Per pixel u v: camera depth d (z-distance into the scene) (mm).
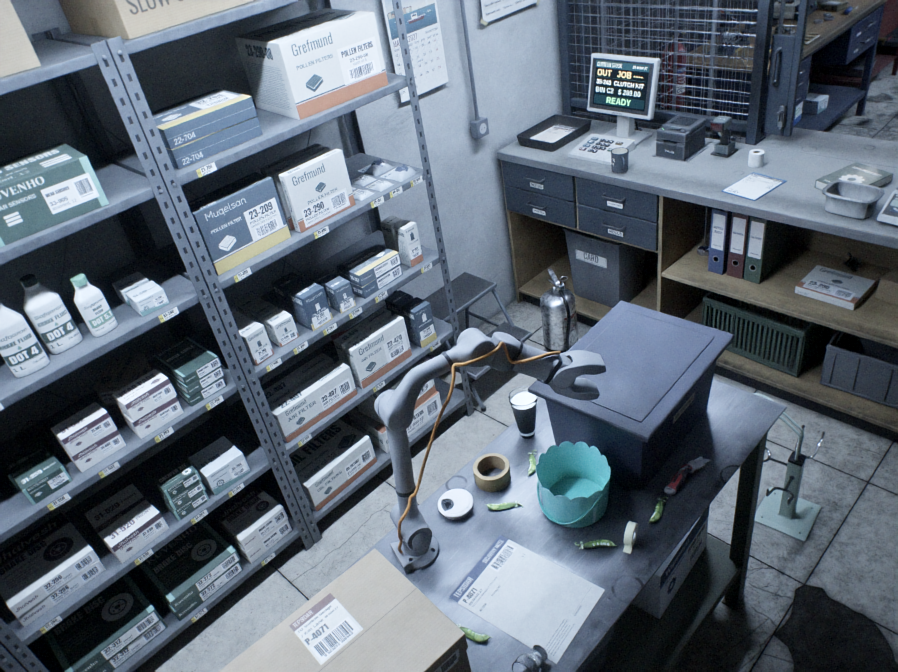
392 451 1564
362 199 2643
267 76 2357
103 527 2435
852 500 2799
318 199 2494
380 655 1350
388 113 3143
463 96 3437
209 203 2240
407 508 1614
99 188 1941
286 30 2349
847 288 3016
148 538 2431
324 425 2824
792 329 3137
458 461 3274
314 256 3106
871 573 2540
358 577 1500
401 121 3211
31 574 2266
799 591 2528
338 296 2690
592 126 3792
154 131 1977
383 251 2868
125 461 2247
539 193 3660
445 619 1392
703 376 1880
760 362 3358
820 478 2907
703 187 3040
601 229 3476
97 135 2254
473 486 1927
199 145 2135
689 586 2332
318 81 2336
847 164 3023
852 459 2962
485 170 3723
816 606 2474
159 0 1904
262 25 2597
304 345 2617
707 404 2013
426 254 3015
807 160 3107
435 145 3409
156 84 2397
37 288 1981
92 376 2566
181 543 2804
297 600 2791
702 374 1797
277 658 1376
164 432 2313
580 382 1653
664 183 3124
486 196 3795
